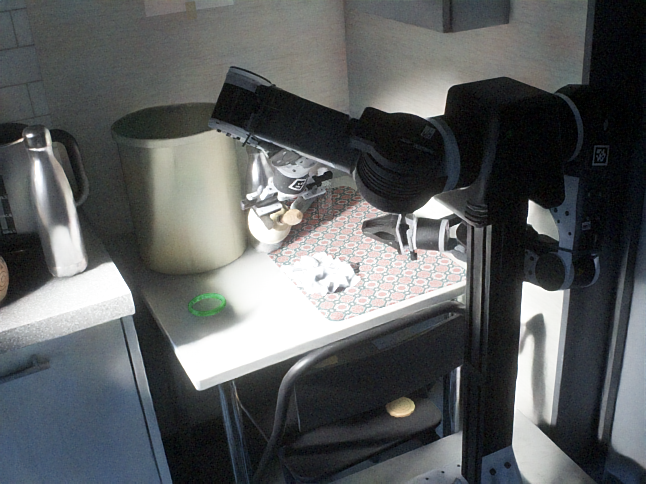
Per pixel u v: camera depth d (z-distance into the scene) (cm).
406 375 135.9
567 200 104.8
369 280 152.0
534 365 157.2
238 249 162.7
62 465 129.6
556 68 127.6
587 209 103.8
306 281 151.9
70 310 115.5
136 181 149.2
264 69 182.3
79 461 131.1
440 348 139.3
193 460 202.9
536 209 142.8
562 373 149.7
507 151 92.3
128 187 152.7
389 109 181.1
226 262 160.3
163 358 186.3
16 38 149.9
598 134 100.3
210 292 150.4
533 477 137.6
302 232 172.9
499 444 120.2
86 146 166.5
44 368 116.2
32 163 116.2
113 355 126.8
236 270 158.2
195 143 145.7
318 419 130.3
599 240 106.5
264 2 175.7
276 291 149.8
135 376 130.9
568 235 105.1
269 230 130.2
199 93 175.9
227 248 159.4
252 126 90.2
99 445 132.1
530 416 163.6
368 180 90.8
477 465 123.1
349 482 138.4
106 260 130.1
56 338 120.1
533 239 109.8
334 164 91.9
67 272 123.8
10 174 126.1
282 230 129.7
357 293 147.6
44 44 153.6
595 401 160.6
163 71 169.3
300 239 169.7
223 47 174.7
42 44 153.3
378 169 88.2
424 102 166.8
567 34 123.1
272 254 163.6
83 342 122.9
